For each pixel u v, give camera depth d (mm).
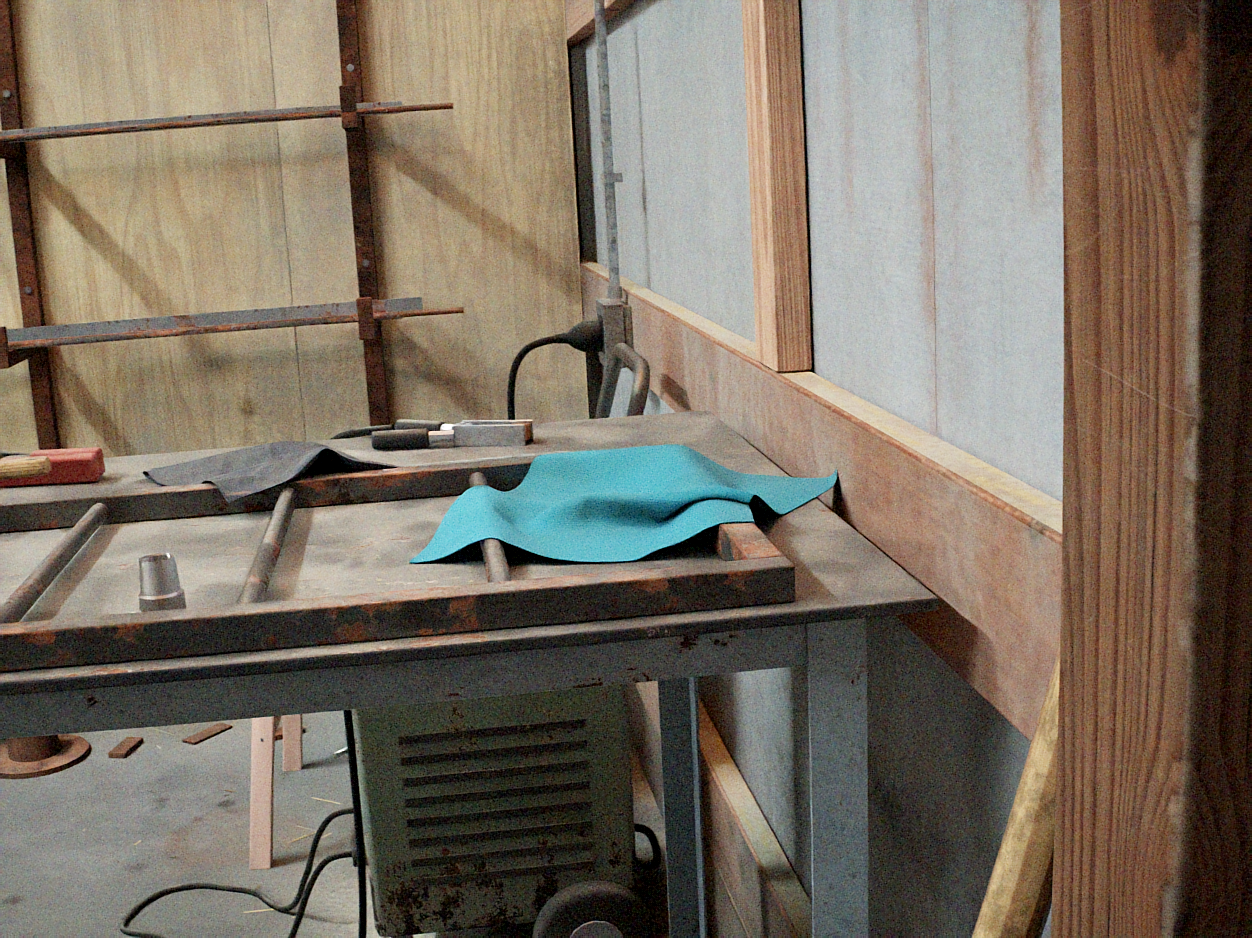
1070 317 465
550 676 962
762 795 1915
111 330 2928
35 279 3001
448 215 3117
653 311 2230
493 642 916
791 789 1743
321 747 3018
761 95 1437
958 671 1014
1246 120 377
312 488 1300
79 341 2830
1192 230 385
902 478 1105
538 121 3101
